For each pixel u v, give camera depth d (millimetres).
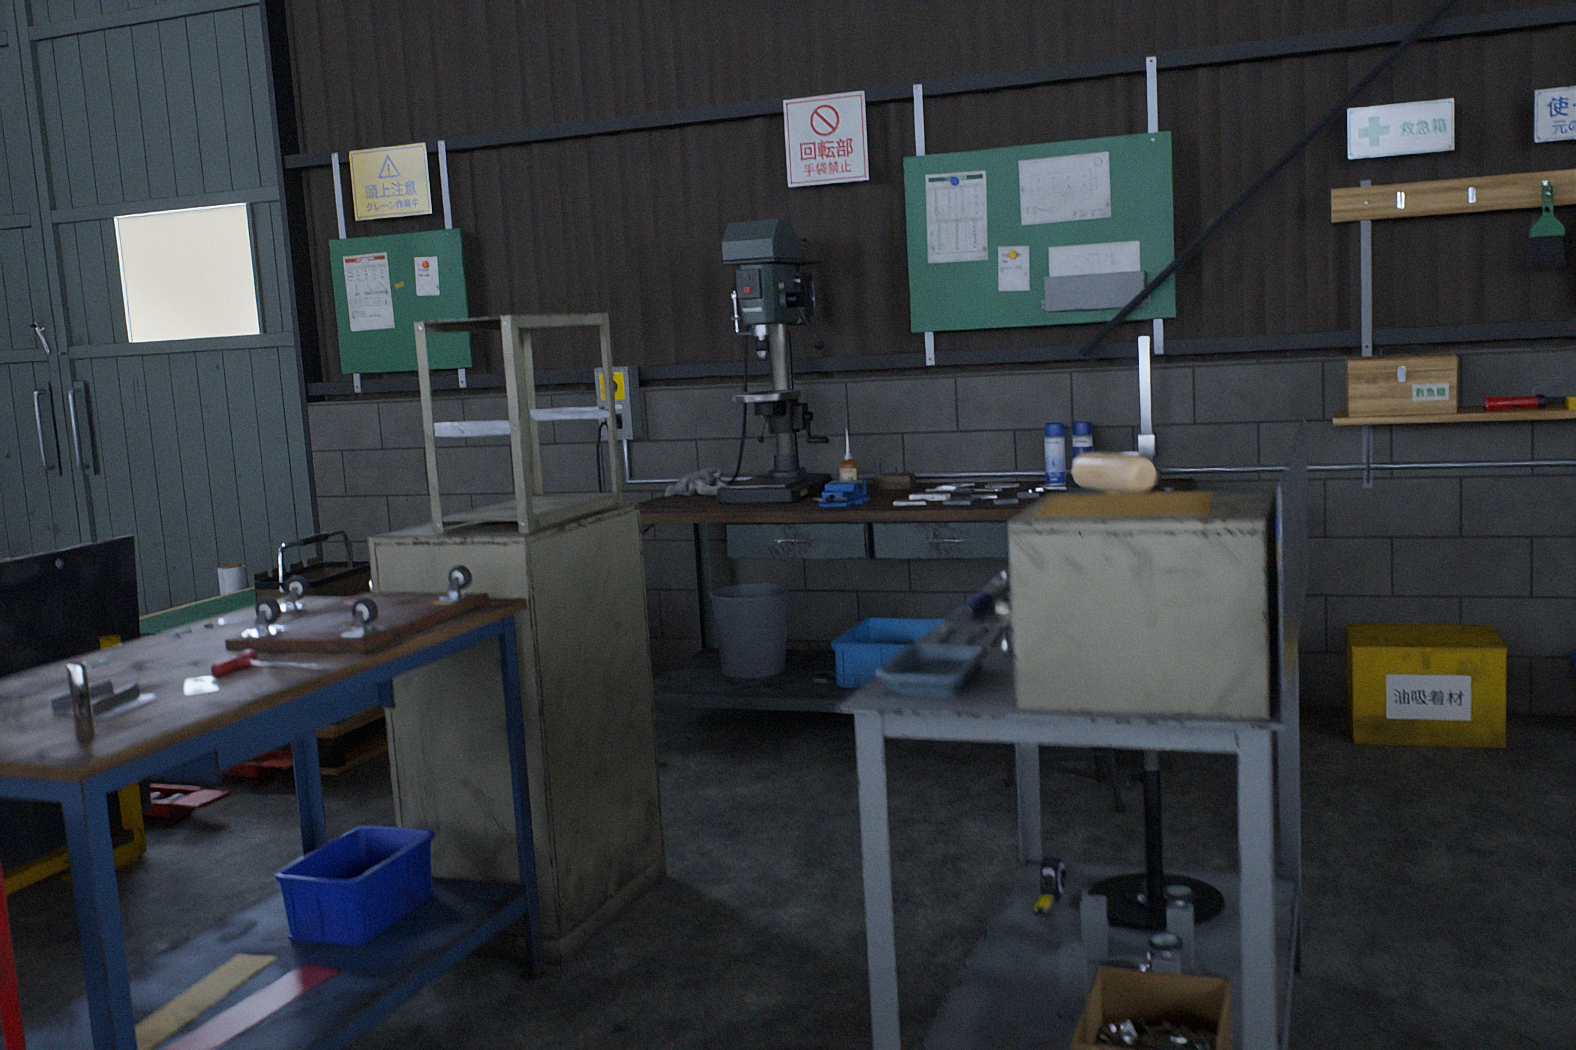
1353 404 4581
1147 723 1992
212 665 2616
